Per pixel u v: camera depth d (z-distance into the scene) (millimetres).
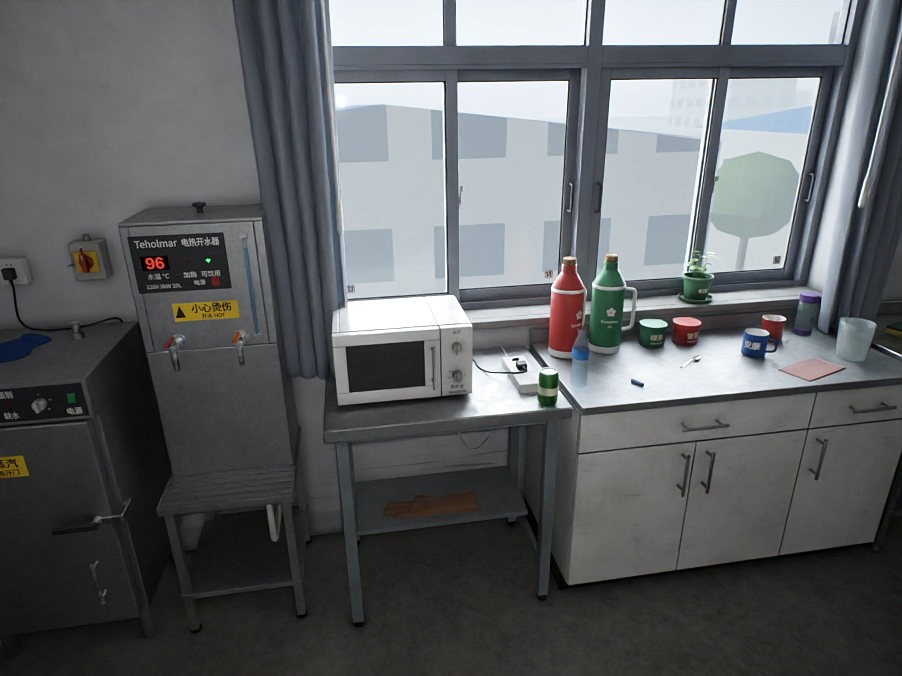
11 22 1803
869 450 2229
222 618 2229
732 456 2130
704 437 2078
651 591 2316
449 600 2291
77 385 1716
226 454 2116
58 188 1986
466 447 2617
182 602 2304
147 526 2110
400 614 2232
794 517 2291
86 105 1914
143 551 2056
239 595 2332
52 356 1872
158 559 2193
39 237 2030
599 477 2065
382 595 2320
